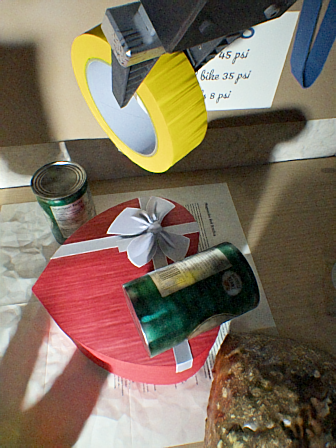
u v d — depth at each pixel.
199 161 0.601
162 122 0.214
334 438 0.280
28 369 0.396
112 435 0.355
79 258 0.387
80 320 0.341
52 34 0.386
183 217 0.425
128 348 0.324
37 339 0.418
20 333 0.423
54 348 0.411
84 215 0.464
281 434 0.282
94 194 0.573
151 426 0.359
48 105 0.454
